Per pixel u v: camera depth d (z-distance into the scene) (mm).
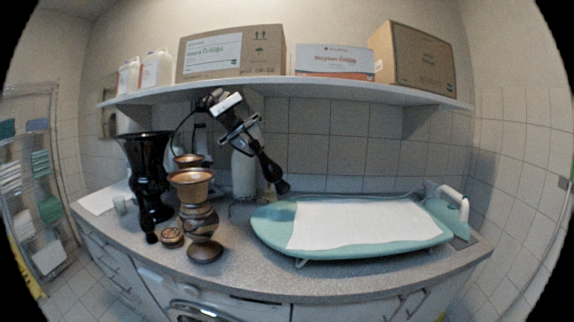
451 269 286
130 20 809
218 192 830
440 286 343
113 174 1059
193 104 685
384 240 383
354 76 516
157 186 499
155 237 426
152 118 932
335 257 355
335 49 506
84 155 1087
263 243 501
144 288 460
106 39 847
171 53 851
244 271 380
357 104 830
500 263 335
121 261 445
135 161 459
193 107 688
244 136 750
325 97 816
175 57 855
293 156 903
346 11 739
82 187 1109
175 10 791
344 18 749
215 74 550
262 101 828
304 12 761
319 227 465
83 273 611
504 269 280
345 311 373
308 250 370
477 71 647
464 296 505
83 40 780
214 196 783
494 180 565
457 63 707
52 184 653
